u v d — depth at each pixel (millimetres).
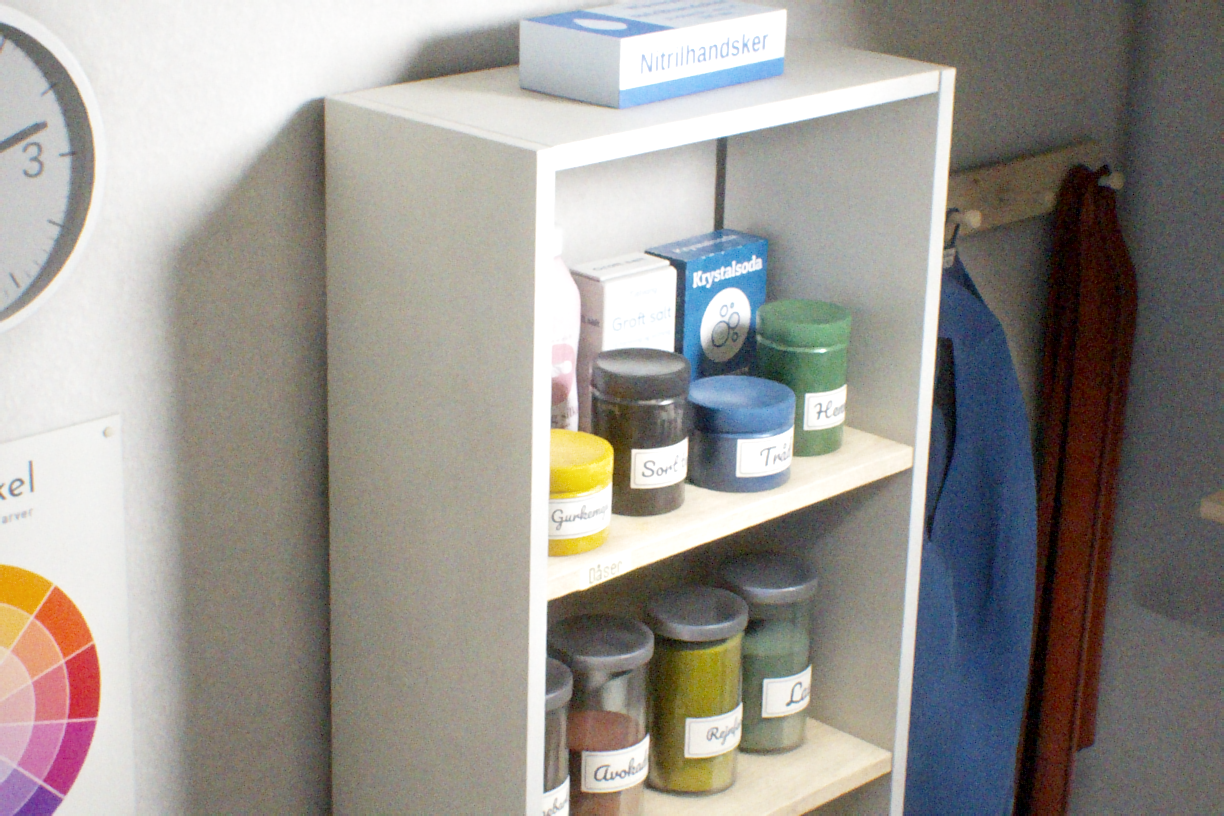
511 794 2109
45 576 2016
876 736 2494
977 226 2685
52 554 2016
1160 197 2991
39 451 1982
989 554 2798
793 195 2418
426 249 2034
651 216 2434
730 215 2482
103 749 2104
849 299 2396
